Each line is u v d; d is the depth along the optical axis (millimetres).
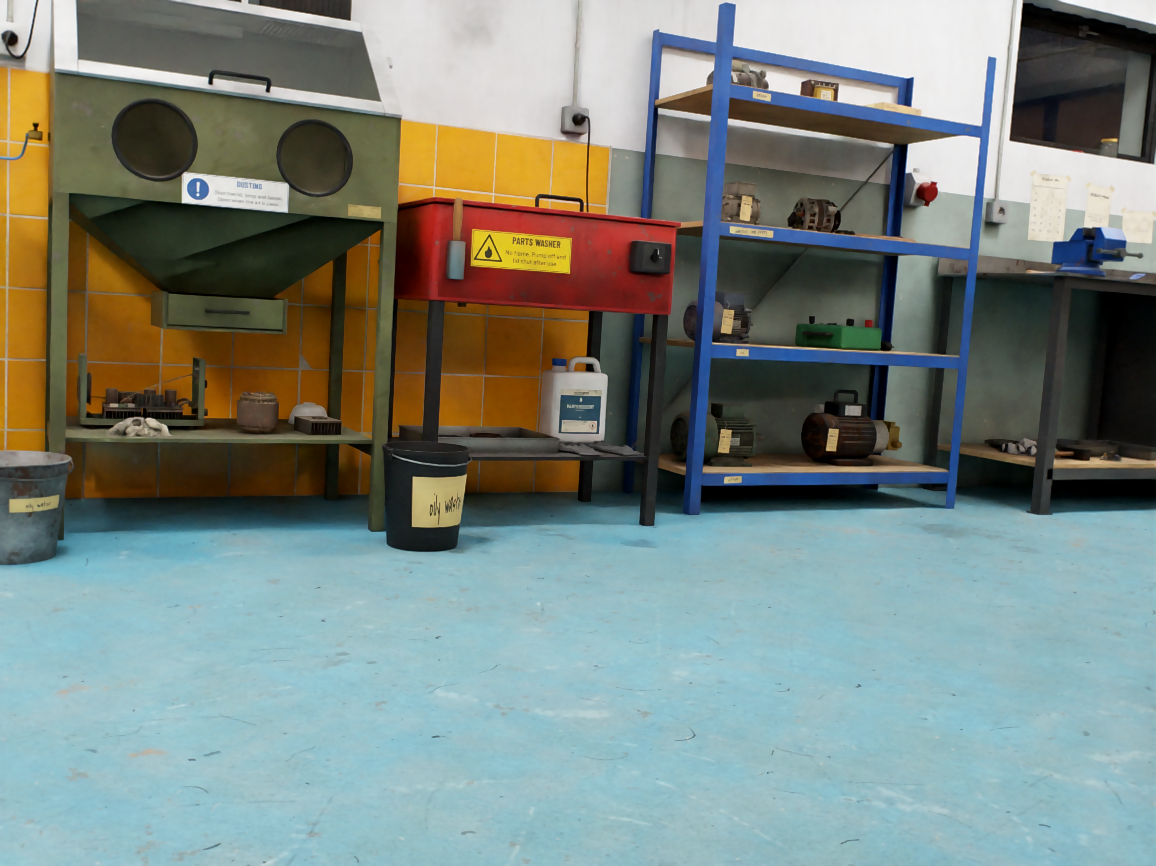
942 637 2407
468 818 1415
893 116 3913
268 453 3607
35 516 2553
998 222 4747
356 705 1788
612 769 1596
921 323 4691
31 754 1528
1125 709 2000
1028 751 1765
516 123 3840
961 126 4046
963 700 1995
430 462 2897
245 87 2883
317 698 1809
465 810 1437
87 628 2106
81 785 1442
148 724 1658
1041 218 4906
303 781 1494
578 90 3922
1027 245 4891
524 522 3436
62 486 2615
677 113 4096
